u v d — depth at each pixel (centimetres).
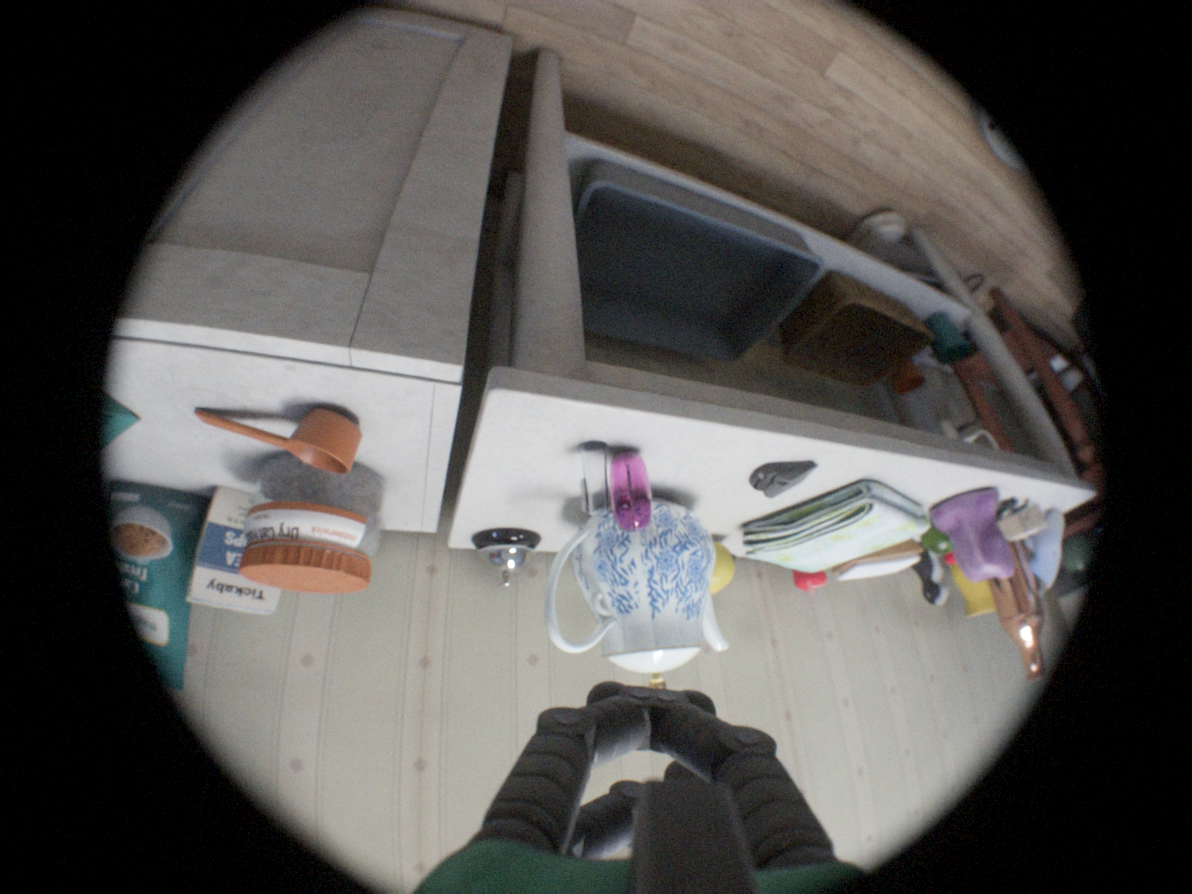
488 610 54.8
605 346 86.1
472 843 6.9
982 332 88.9
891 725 67.9
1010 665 87.3
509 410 29.4
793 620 71.2
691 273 78.0
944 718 72.8
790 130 85.8
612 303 81.7
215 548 37.5
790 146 88.9
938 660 79.2
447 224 34.6
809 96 79.4
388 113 41.0
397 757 43.4
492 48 57.1
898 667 74.6
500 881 5.9
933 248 101.5
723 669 62.5
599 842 12.3
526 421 30.7
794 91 78.7
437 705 47.4
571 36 69.0
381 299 28.6
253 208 29.1
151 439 31.8
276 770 38.0
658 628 37.5
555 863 6.5
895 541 54.7
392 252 31.0
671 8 65.6
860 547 55.4
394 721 45.0
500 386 27.6
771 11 65.5
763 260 76.3
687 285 80.4
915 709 71.4
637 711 13.9
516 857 6.4
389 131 39.5
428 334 28.7
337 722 42.8
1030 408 78.0
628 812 13.5
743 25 68.0
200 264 24.6
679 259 75.1
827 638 71.9
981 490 52.9
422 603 52.2
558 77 64.6
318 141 35.3
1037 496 60.4
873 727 66.5
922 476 46.8
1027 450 148.3
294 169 32.5
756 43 70.8
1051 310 136.4
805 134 86.5
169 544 37.1
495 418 30.1
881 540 53.8
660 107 81.2
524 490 41.2
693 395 39.9
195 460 35.4
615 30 68.6
